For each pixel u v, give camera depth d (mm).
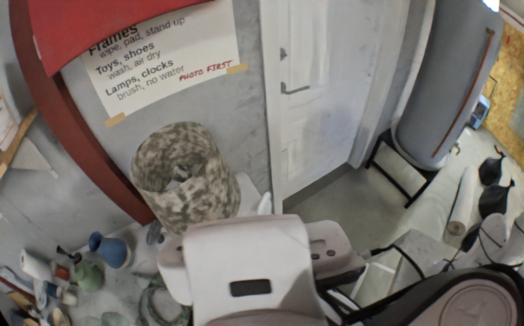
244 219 96
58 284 375
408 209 1432
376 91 1202
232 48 509
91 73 313
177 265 136
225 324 72
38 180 306
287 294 83
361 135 1521
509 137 1680
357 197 1564
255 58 573
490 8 318
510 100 1467
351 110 1278
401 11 742
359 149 1610
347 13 731
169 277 133
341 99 1139
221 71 539
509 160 1624
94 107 369
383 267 981
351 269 148
